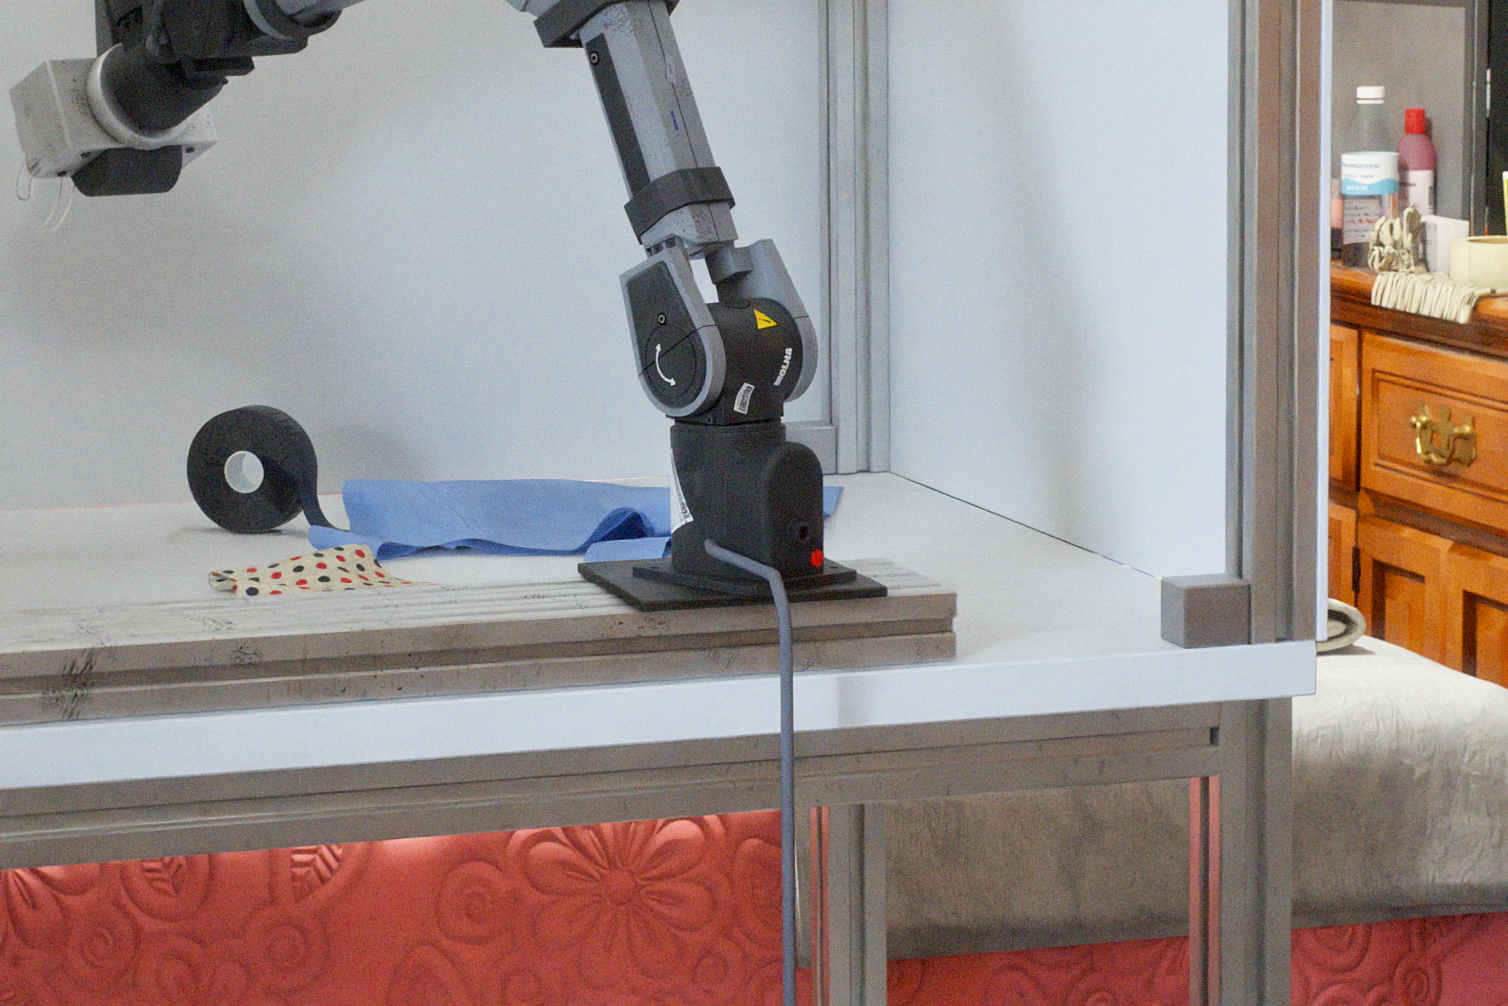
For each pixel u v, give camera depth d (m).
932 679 2.318
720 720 2.285
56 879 3.096
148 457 2.957
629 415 3.054
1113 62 2.627
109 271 2.931
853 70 3.027
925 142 2.967
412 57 2.973
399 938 3.165
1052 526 2.770
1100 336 2.672
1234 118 2.356
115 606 2.306
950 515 2.866
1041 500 2.786
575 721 2.262
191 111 2.668
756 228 3.063
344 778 2.239
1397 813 3.379
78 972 3.102
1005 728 2.345
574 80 3.009
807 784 2.316
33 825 2.204
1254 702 2.398
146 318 2.943
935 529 2.806
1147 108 2.579
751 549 2.302
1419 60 5.354
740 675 2.301
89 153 2.683
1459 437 4.554
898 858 3.262
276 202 2.959
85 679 2.201
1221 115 2.473
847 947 3.099
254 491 2.815
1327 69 2.338
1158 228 2.572
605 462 3.054
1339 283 4.812
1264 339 2.348
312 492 2.820
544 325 3.027
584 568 2.383
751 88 3.048
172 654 2.206
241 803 2.235
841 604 2.310
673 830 3.231
